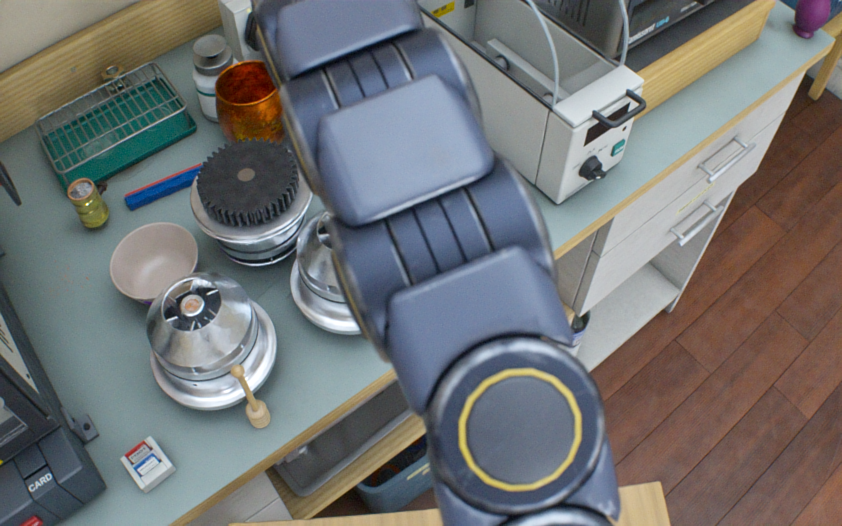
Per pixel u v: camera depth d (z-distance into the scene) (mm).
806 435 1647
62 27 893
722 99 983
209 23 1034
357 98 241
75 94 955
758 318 1830
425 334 222
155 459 660
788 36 1075
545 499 220
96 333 761
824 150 2179
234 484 686
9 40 850
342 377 740
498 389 217
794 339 1796
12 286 791
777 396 1706
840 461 1607
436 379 222
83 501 638
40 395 611
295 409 720
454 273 223
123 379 732
